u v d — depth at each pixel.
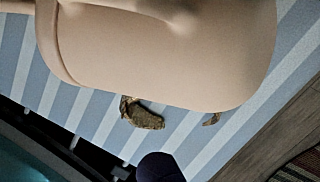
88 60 0.230
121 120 0.380
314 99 1.483
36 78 0.380
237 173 1.856
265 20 0.220
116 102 0.367
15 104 0.719
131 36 0.214
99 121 0.391
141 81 0.223
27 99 0.403
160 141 0.382
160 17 0.193
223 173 1.885
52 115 0.407
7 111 0.445
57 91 0.382
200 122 0.351
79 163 0.462
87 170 0.464
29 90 0.394
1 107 0.444
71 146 0.463
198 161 0.383
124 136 0.393
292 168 1.716
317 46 0.274
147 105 0.358
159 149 0.390
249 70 0.215
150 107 0.358
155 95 0.228
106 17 0.219
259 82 0.231
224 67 0.205
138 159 0.409
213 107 0.222
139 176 0.172
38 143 0.452
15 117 0.447
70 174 0.456
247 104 0.323
